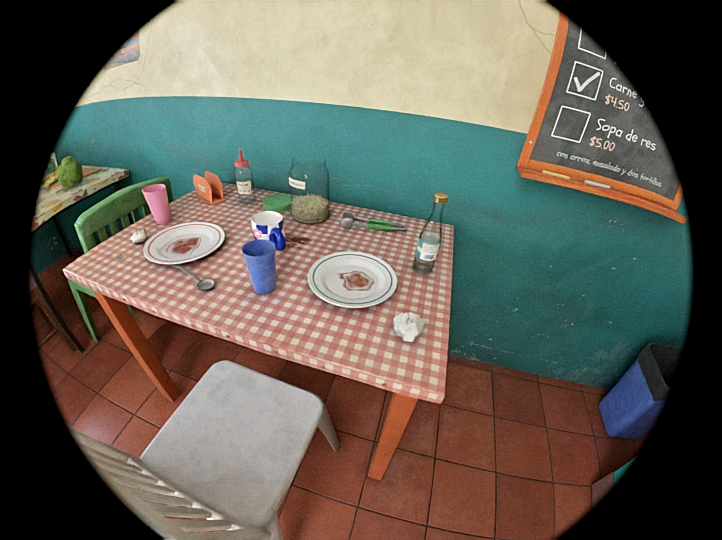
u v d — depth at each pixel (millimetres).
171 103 1068
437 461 1076
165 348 1381
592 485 960
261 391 819
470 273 1182
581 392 1345
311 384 1309
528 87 757
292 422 756
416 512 928
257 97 979
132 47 942
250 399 796
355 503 943
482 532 873
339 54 837
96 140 1277
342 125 969
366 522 896
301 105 961
